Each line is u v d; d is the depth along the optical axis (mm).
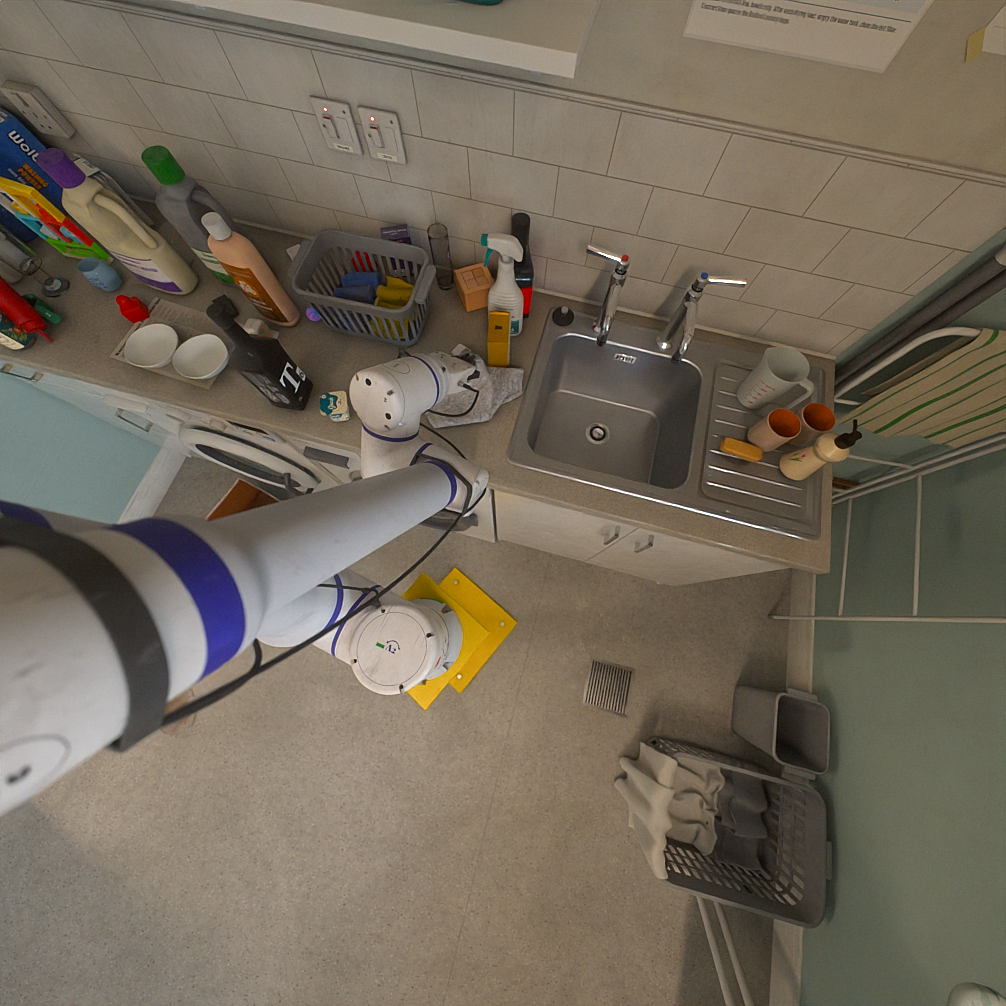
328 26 478
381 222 970
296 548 292
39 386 1222
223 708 1531
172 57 748
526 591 1686
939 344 891
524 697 1563
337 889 1371
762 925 1364
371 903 1361
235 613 228
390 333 934
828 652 1451
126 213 830
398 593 1673
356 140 793
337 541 335
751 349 993
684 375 1017
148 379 934
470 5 467
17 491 1282
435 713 1540
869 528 1417
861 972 1075
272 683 1560
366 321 904
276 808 1437
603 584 1701
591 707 1557
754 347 995
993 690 955
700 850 1398
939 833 986
